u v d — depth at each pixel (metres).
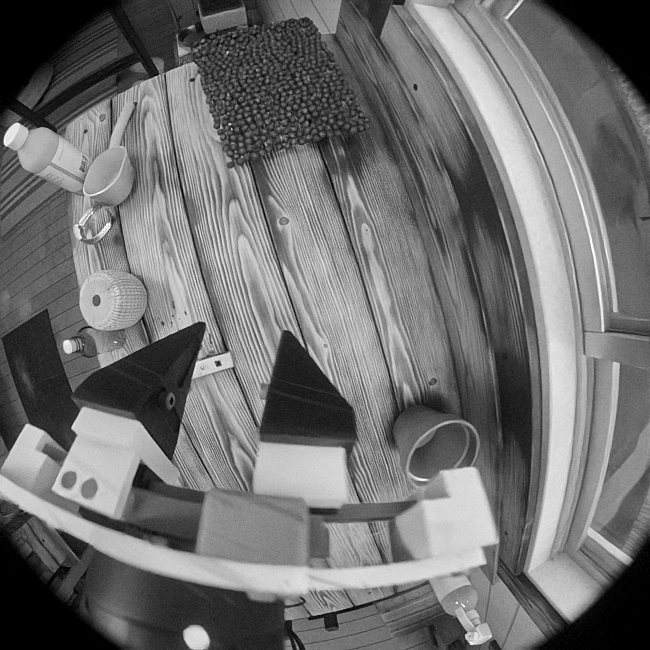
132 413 0.059
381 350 0.359
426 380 0.371
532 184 0.198
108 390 0.063
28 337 1.001
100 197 0.244
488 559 0.361
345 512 0.068
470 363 0.331
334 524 0.377
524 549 0.265
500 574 0.325
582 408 0.220
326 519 0.066
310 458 0.063
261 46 0.236
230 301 0.330
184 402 0.093
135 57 0.759
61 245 1.003
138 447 0.060
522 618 0.260
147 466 0.063
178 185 0.307
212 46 0.227
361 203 0.339
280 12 0.548
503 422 0.290
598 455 0.215
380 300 0.353
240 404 0.342
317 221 0.334
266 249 0.330
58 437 1.068
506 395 0.275
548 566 0.253
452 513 0.054
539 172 0.198
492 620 0.390
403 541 0.060
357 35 0.259
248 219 0.324
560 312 0.212
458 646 0.643
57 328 1.038
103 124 0.275
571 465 0.238
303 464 0.062
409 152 0.299
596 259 0.175
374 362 0.359
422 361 0.368
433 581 0.345
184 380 0.093
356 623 1.158
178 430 0.087
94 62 0.871
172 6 0.604
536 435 0.236
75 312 1.050
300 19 0.235
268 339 0.340
